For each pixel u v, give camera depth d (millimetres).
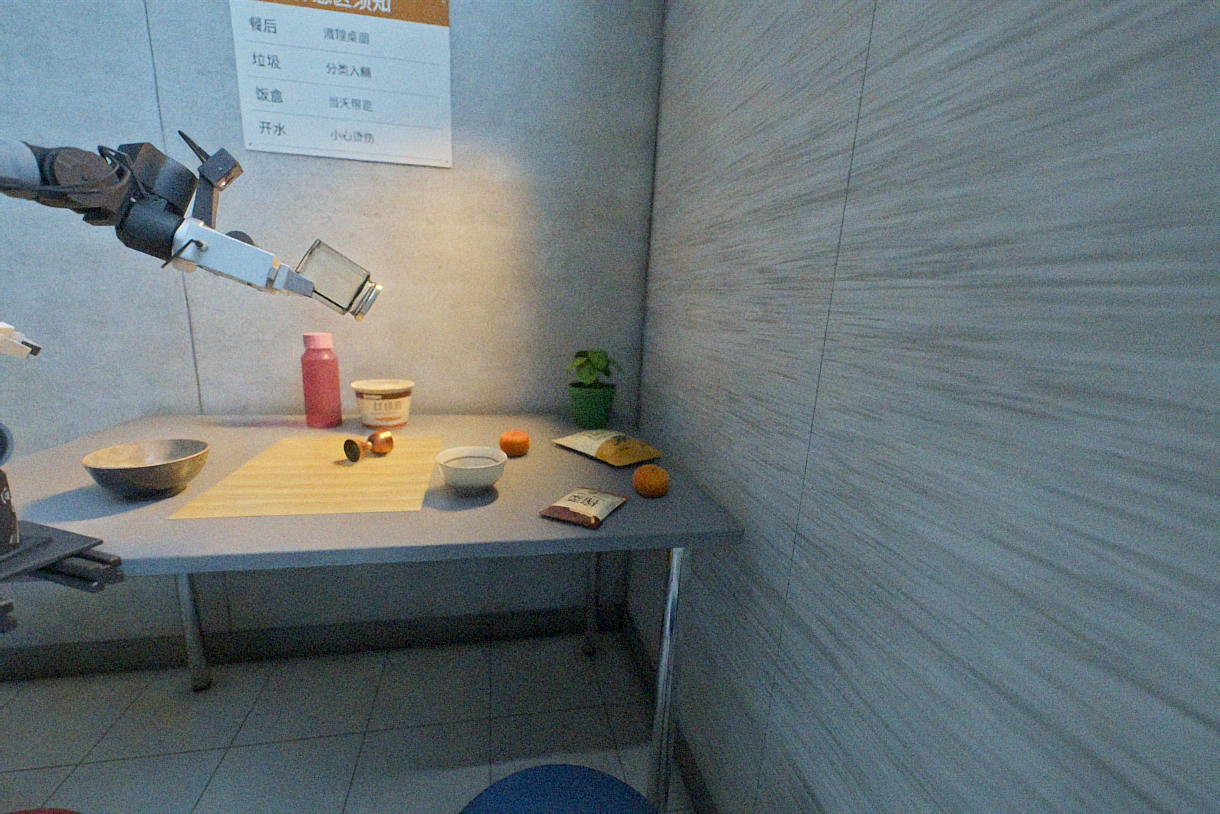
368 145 1199
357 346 1304
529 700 1352
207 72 1114
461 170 1251
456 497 814
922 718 511
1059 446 387
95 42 1068
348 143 1191
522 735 1243
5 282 1137
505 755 1187
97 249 1154
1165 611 327
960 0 467
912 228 521
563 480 910
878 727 569
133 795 1058
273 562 627
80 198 535
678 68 1163
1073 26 377
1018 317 417
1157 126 330
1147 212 335
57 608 1322
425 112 1204
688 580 809
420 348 1333
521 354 1385
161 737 1196
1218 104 302
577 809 612
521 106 1242
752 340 839
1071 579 380
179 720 1244
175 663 1410
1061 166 385
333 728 1240
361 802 1064
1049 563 395
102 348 1202
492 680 1416
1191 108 314
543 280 1350
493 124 1240
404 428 1211
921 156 510
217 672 1403
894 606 546
